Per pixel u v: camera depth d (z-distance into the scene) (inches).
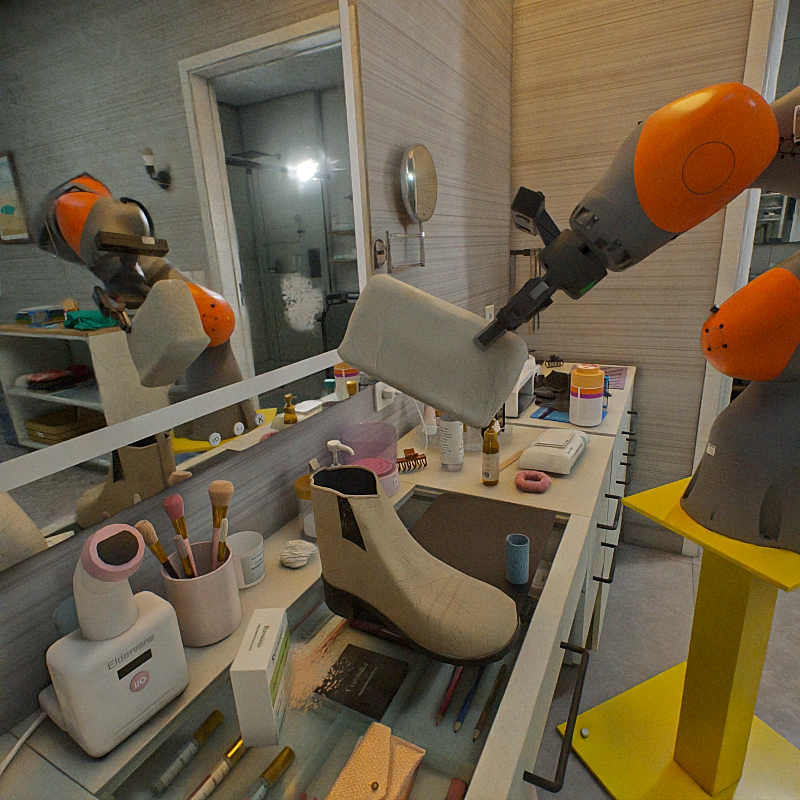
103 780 18.62
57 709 20.36
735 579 38.73
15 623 20.73
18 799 18.11
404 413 50.82
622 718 51.86
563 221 73.48
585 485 38.90
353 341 25.73
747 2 57.90
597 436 48.36
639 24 63.03
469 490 39.08
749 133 19.32
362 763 18.34
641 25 62.97
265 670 18.46
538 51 68.94
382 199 43.24
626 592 70.89
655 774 46.32
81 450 21.05
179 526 25.63
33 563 21.13
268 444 33.33
